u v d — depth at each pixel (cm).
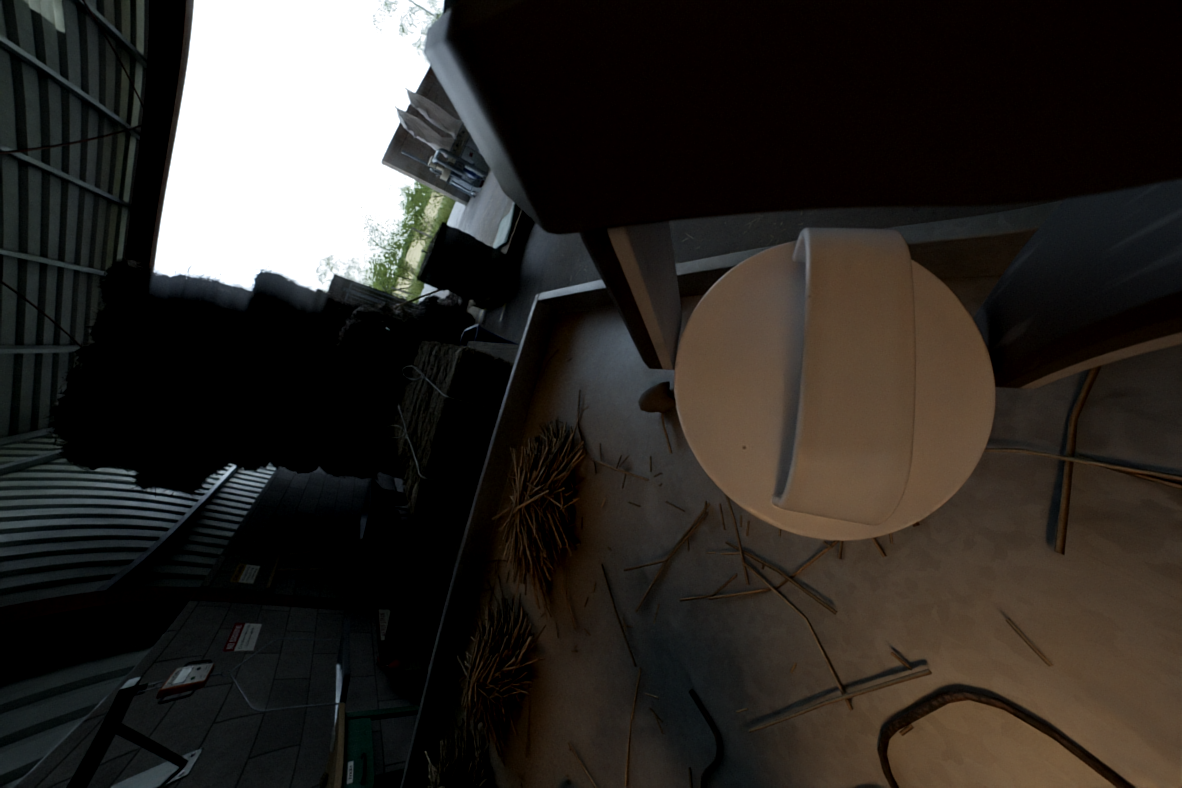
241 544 296.1
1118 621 10.1
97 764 121.3
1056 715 10.4
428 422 88.8
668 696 23.7
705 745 19.9
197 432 309.9
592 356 46.8
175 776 131.6
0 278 316.9
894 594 15.3
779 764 16.2
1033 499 12.0
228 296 298.2
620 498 35.0
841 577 17.8
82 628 185.2
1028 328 5.0
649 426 34.7
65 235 361.0
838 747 14.5
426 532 334.2
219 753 141.1
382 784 150.5
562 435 44.3
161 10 425.7
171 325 272.6
